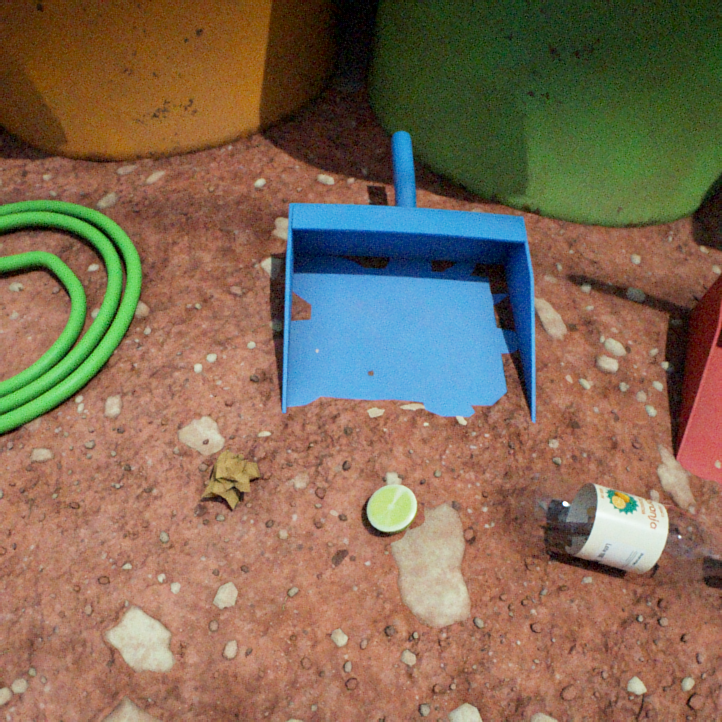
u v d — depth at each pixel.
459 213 0.521
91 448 0.519
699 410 0.532
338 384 0.533
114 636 0.463
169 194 0.623
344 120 0.671
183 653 0.463
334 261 0.583
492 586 0.478
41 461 0.515
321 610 0.471
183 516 0.497
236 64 0.567
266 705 0.455
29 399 0.524
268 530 0.493
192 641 0.467
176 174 0.635
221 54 0.550
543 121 0.511
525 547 0.484
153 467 0.510
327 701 0.455
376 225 0.514
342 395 0.529
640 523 0.428
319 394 0.529
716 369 0.549
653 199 0.577
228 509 0.499
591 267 0.591
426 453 0.515
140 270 0.571
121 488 0.505
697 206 0.614
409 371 0.538
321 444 0.517
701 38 0.407
